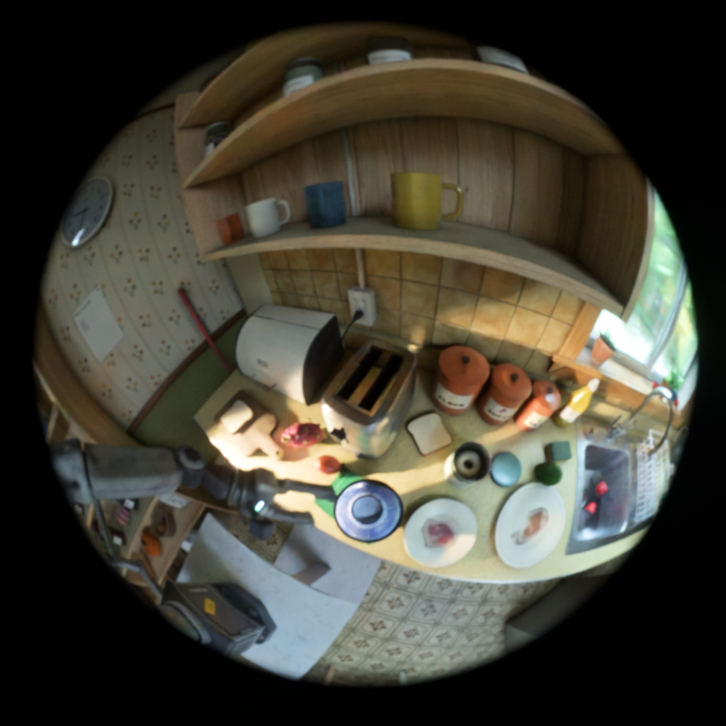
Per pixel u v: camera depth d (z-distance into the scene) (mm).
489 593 455
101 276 263
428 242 234
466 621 317
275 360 630
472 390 477
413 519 365
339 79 87
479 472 395
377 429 391
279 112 147
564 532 210
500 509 345
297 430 501
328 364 704
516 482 384
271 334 661
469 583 572
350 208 451
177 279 649
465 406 532
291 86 119
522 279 381
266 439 542
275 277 782
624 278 103
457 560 266
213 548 285
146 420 585
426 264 489
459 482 390
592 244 175
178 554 512
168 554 335
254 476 229
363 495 337
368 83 99
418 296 565
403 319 645
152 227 423
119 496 54
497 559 244
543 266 173
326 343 661
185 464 164
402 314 634
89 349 266
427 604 517
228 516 886
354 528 293
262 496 214
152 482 104
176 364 747
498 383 461
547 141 118
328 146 335
